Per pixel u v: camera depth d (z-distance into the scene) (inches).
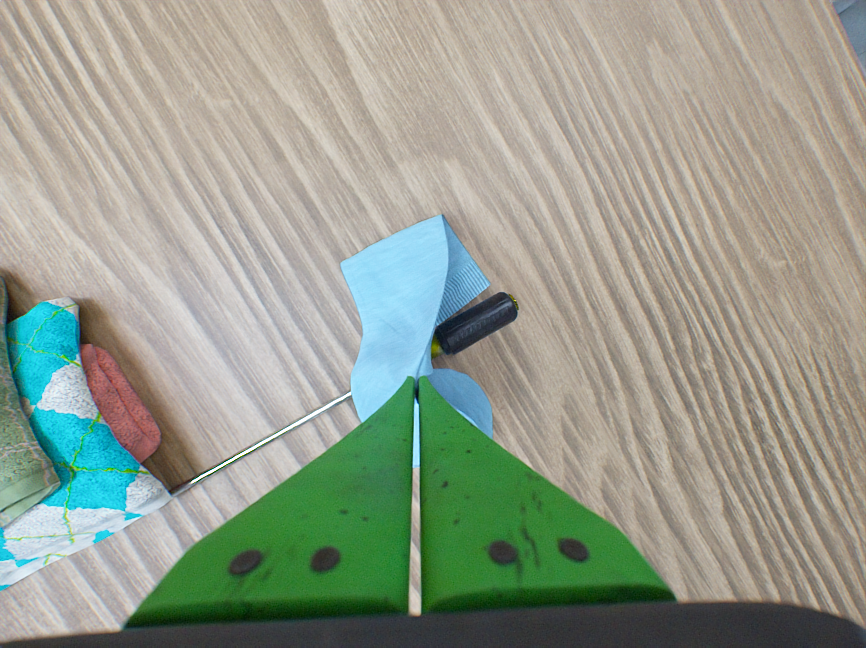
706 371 11.05
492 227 10.17
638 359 10.78
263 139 9.40
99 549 9.19
